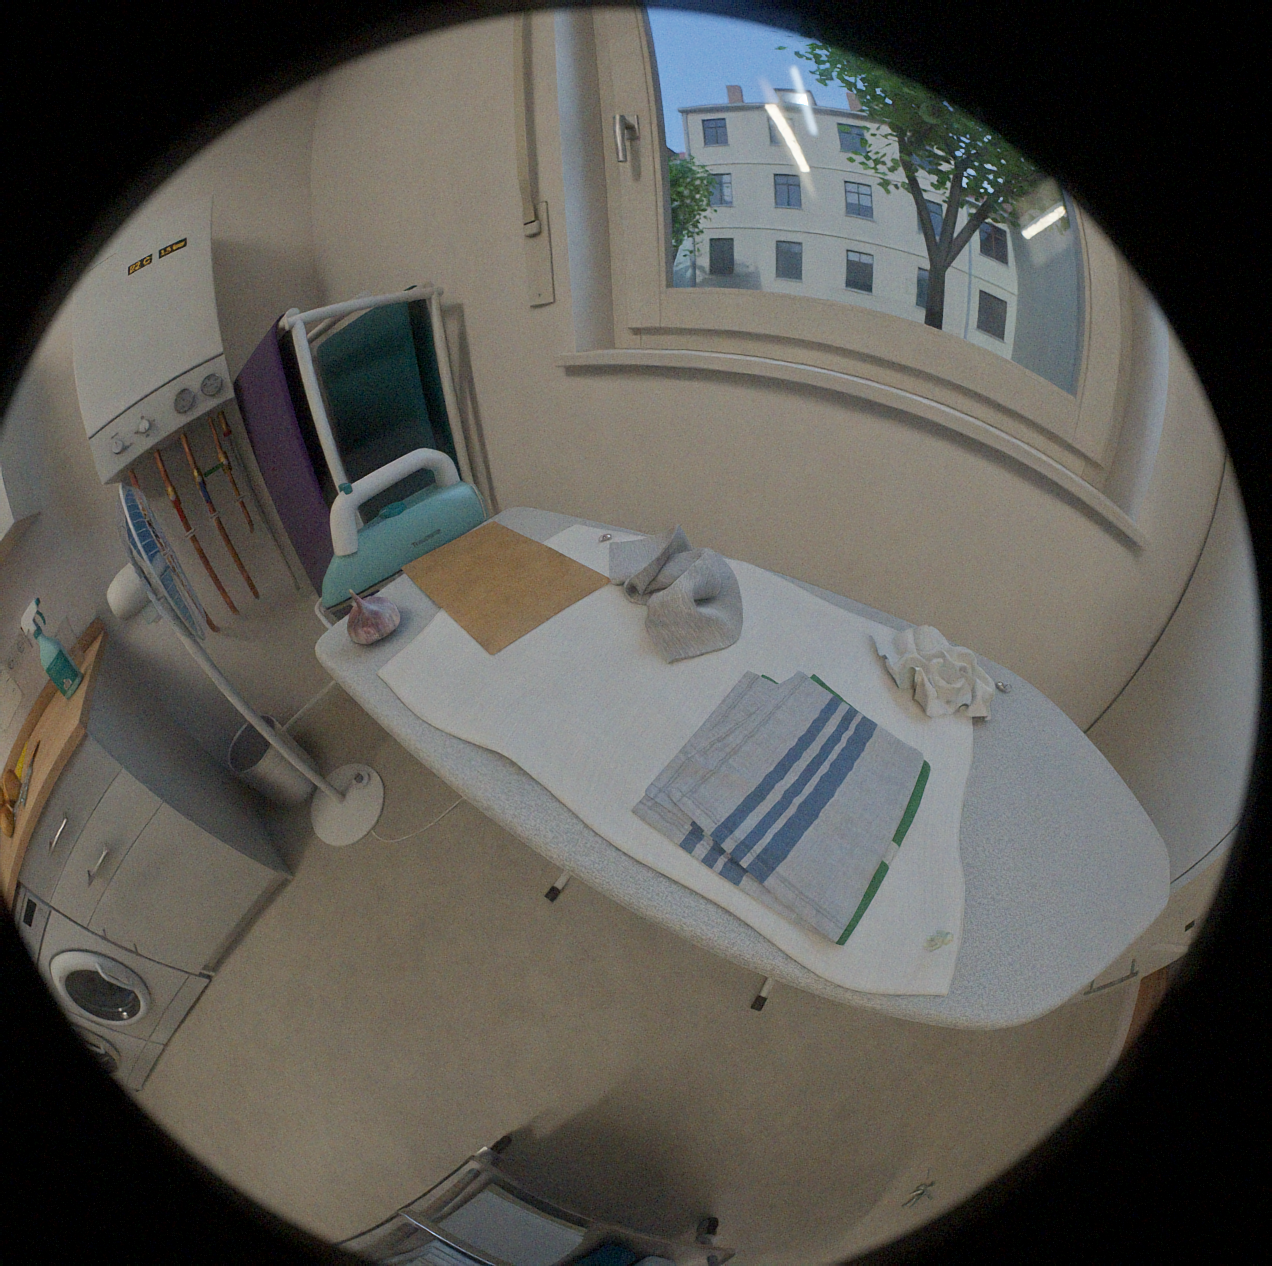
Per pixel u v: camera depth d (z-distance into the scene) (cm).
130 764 40.5
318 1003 61.9
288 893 85.6
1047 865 14.5
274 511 98.9
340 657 35.2
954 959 13.0
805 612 36.4
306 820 105.6
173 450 56.1
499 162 29.6
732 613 35.5
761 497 59.0
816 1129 36.4
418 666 33.5
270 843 94.3
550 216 38.1
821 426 45.7
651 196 35.7
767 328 46.8
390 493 102.4
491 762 26.6
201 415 49.1
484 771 26.0
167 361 30.8
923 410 33.3
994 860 16.8
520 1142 41.4
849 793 22.1
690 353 46.3
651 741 27.2
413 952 79.4
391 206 40.8
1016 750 22.4
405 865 98.1
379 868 96.6
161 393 34.4
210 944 55.5
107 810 31.2
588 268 48.2
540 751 26.9
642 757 26.4
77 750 24.6
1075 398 19.8
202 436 63.4
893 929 15.8
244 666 106.1
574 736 27.8
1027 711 25.0
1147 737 18.1
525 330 58.0
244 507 82.7
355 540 42.7
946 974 12.5
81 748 25.8
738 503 62.1
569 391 63.8
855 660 31.5
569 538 48.4
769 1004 67.6
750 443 53.9
